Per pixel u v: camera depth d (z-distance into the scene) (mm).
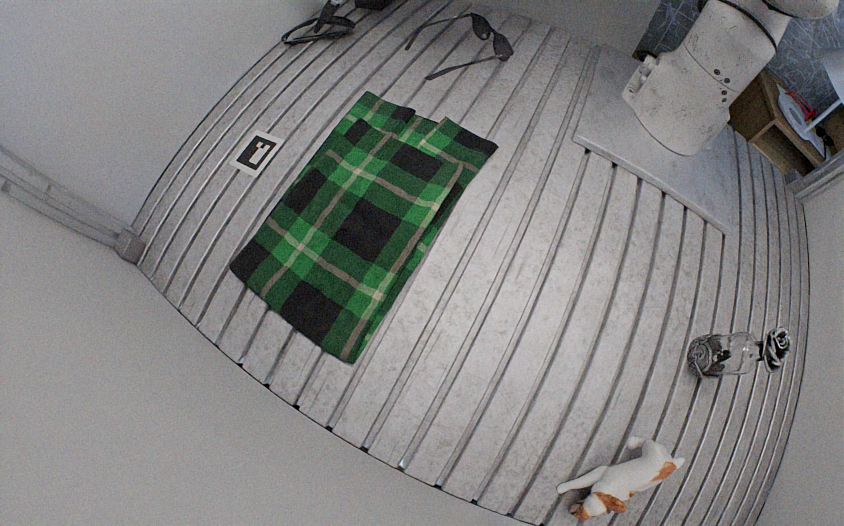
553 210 360
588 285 333
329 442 266
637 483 219
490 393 314
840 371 190
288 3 434
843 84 240
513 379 307
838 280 244
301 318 313
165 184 389
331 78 434
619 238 349
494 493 272
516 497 269
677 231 352
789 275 328
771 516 188
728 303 320
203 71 371
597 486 236
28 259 115
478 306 329
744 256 340
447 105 409
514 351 316
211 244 357
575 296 342
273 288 317
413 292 335
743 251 342
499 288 336
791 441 237
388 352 317
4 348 51
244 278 322
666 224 354
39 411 54
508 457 283
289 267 332
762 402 278
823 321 262
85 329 137
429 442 290
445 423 295
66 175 221
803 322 302
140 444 102
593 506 218
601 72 417
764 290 323
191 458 125
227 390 238
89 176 262
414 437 302
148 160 358
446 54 448
